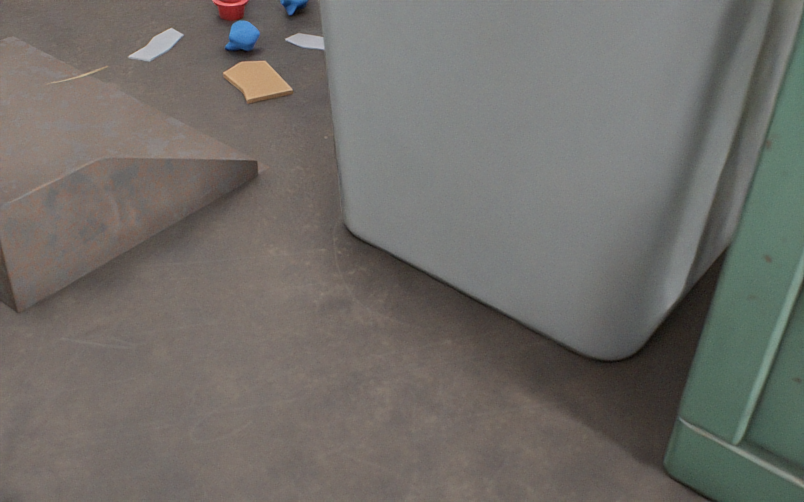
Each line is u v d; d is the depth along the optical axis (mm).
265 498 442
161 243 588
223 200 628
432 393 500
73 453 456
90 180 535
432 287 569
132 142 676
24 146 664
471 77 470
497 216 509
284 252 588
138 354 511
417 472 459
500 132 477
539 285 516
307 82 763
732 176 515
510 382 510
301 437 472
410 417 486
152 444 463
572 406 499
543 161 469
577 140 449
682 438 445
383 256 590
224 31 828
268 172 657
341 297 557
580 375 517
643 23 395
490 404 496
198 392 492
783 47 470
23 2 853
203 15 852
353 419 483
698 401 429
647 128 421
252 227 606
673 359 531
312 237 602
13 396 483
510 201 497
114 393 488
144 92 736
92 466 451
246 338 526
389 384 504
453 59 471
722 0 376
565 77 434
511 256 518
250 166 644
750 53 419
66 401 482
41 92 725
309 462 460
